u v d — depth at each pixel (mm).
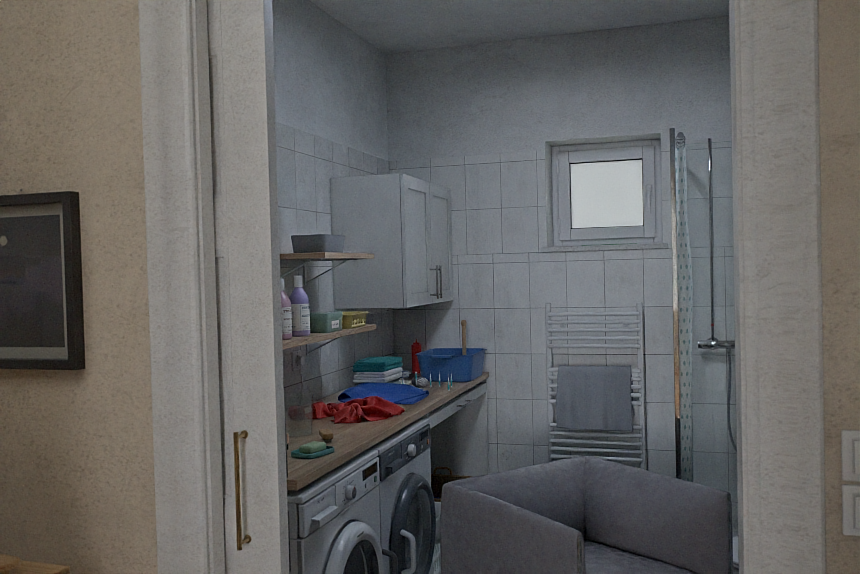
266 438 1678
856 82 1286
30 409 1794
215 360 1688
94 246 1730
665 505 2740
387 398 3530
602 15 4017
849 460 1297
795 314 1301
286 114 3445
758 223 1325
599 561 2657
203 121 1661
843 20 1289
